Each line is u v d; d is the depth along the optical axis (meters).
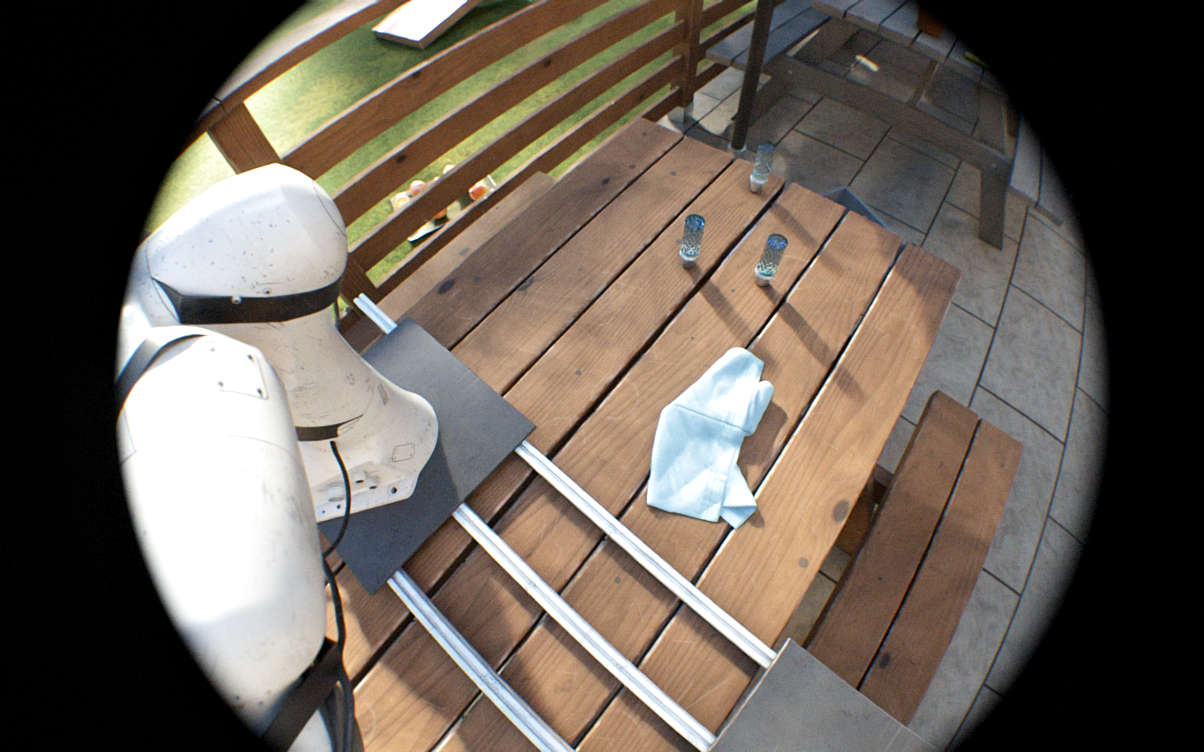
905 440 1.348
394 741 0.446
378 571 0.509
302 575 0.178
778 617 0.496
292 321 0.309
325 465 0.474
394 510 0.542
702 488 0.561
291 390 0.356
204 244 0.243
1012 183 1.271
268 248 0.263
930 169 1.931
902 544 0.807
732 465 0.568
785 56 1.682
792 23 1.764
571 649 0.490
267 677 0.151
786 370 0.639
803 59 1.662
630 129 0.906
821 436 0.592
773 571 0.519
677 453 0.580
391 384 0.519
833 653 0.732
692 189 0.815
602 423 0.612
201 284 0.249
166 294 0.239
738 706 1.054
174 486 0.153
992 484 0.847
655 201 0.803
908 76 2.343
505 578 0.527
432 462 0.568
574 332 0.682
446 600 0.517
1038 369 1.439
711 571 0.522
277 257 0.269
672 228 0.771
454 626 0.504
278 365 0.334
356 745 0.213
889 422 0.596
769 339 0.663
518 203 1.257
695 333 0.672
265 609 0.153
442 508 0.541
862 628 0.747
